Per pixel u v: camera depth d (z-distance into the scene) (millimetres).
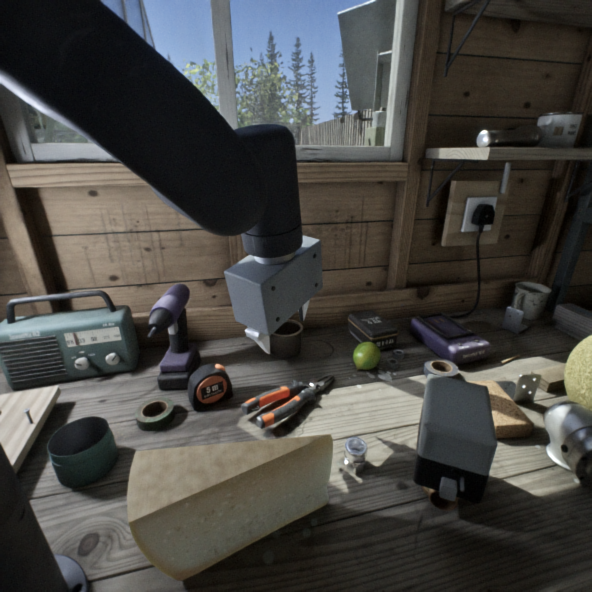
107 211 708
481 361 727
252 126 356
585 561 371
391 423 559
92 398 613
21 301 602
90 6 209
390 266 909
